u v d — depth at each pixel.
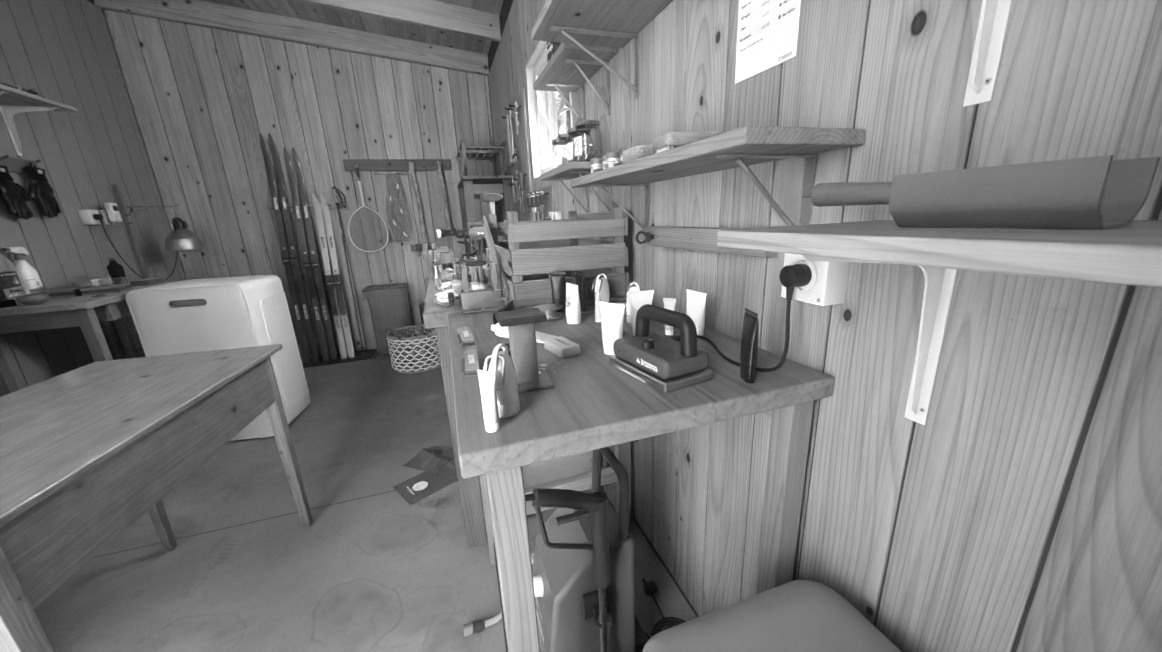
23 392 1.130
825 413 0.690
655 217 1.147
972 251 0.254
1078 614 0.424
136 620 1.278
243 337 2.183
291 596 1.338
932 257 0.275
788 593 0.651
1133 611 0.387
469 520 1.474
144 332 2.094
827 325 0.667
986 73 0.436
